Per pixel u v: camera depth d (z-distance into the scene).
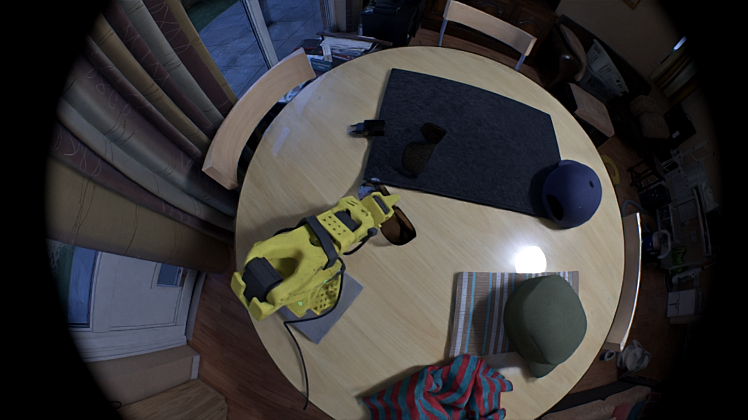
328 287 0.383
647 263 1.103
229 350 0.924
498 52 1.898
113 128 0.263
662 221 1.188
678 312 0.753
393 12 1.238
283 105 1.113
